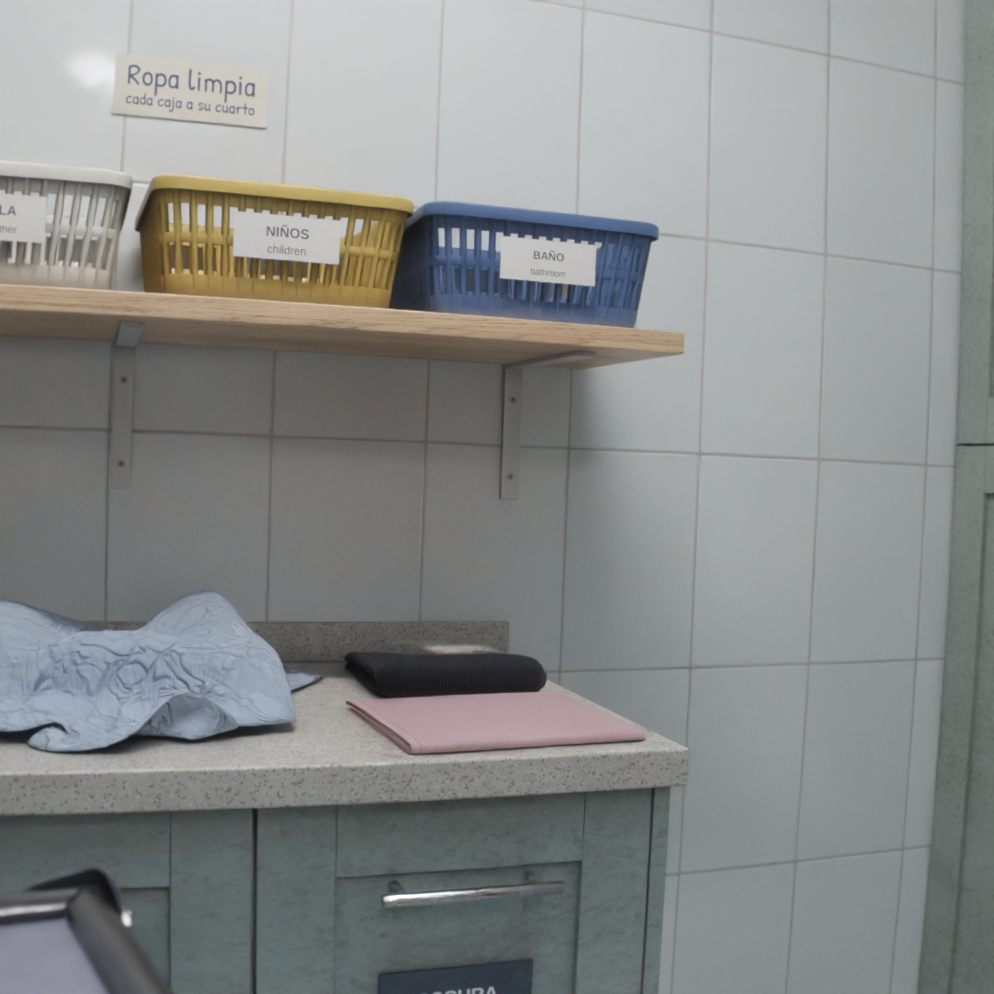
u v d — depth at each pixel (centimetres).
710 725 174.0
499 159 159.9
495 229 130.6
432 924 109.7
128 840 99.8
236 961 103.1
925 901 188.7
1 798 93.4
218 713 107.5
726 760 175.2
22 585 142.8
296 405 152.7
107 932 29.0
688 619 172.0
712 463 172.2
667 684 171.4
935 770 187.9
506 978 111.9
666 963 173.6
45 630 124.4
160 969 101.8
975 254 181.2
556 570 165.1
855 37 177.4
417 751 106.6
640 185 166.7
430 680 131.2
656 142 167.3
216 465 149.8
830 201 176.9
